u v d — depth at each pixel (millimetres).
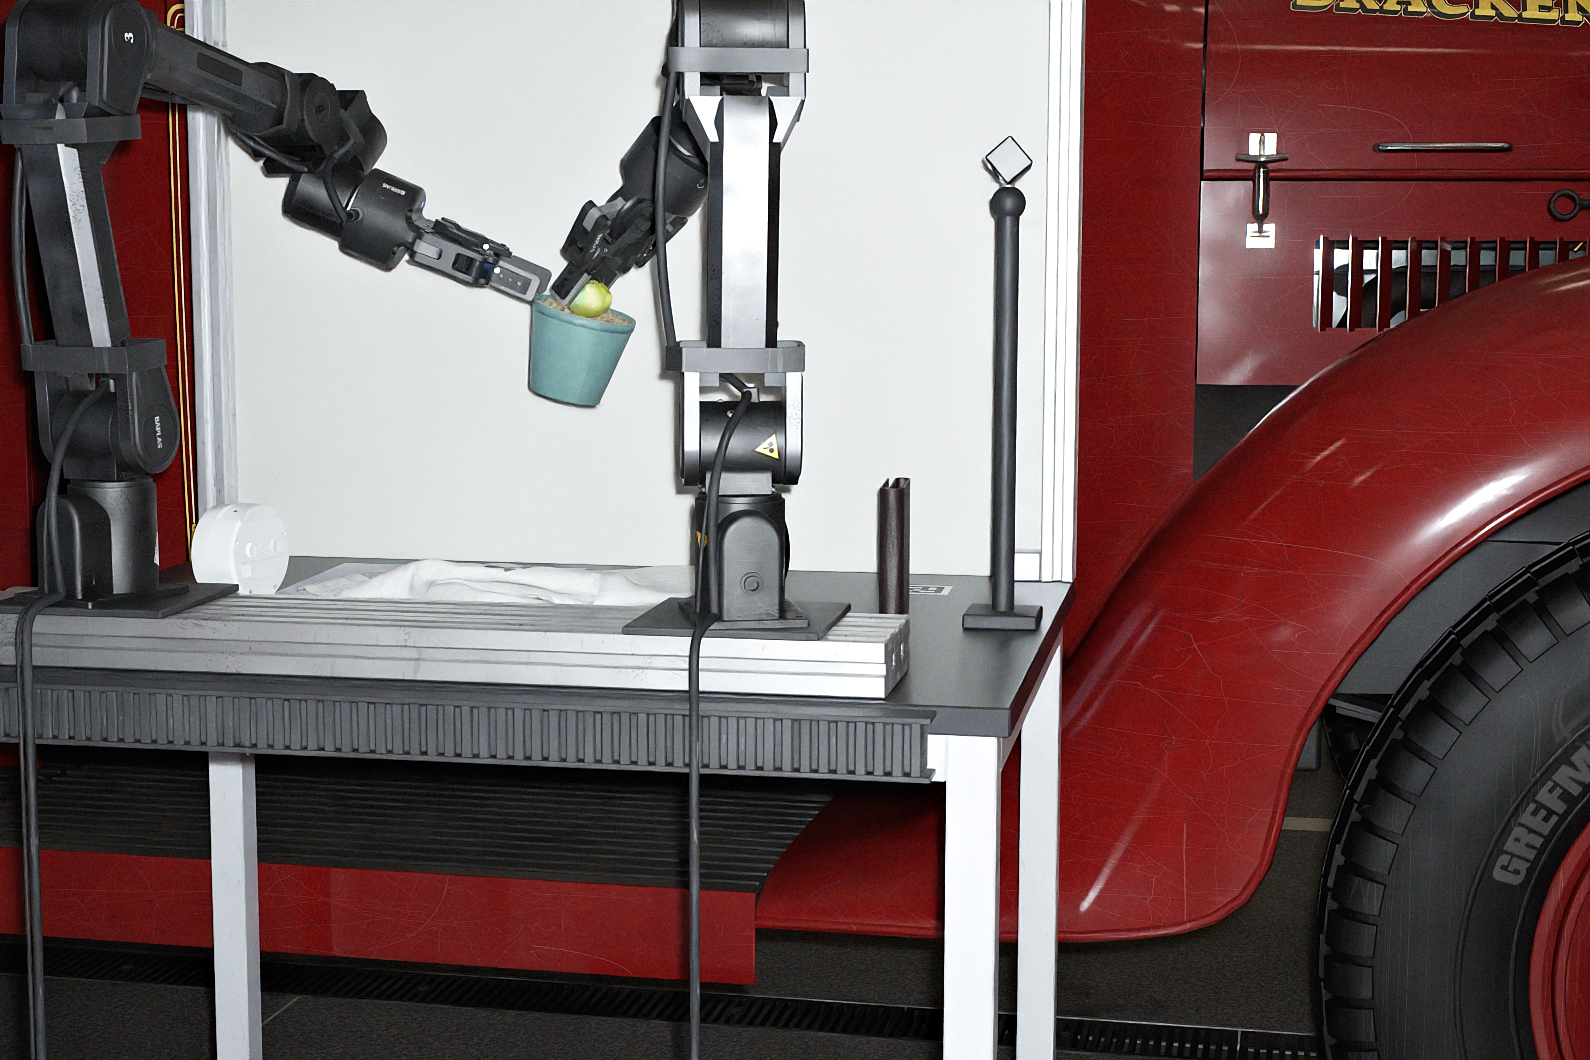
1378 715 2824
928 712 1617
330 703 1673
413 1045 3484
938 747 1639
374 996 3709
